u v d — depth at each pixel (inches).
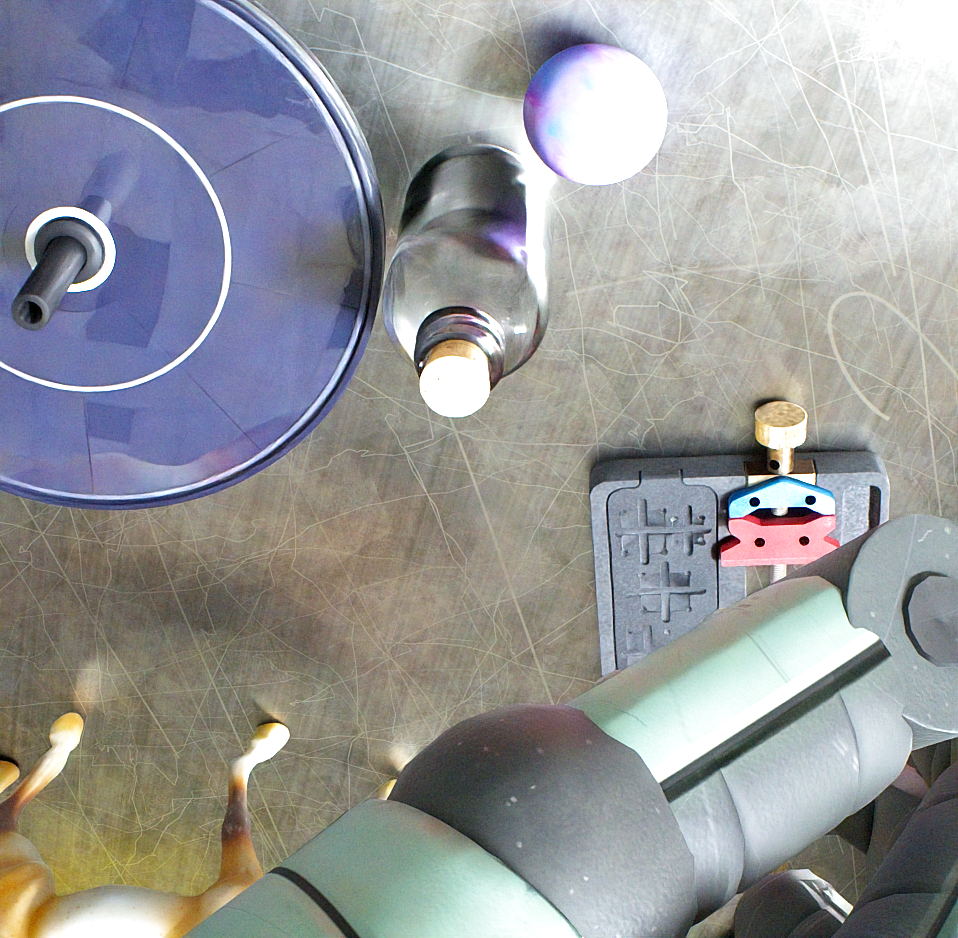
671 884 3.87
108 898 18.49
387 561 19.18
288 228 14.43
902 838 4.75
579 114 13.72
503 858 3.76
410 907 3.58
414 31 14.61
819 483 17.21
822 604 4.24
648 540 18.04
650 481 17.45
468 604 19.51
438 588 19.39
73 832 23.11
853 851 21.81
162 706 21.19
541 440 17.78
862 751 4.22
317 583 19.51
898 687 4.23
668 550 18.07
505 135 15.29
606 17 14.30
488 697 20.52
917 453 17.32
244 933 3.62
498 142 15.35
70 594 20.00
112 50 13.29
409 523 18.76
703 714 4.05
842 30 14.08
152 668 20.74
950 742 5.40
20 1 13.00
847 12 13.94
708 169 15.30
